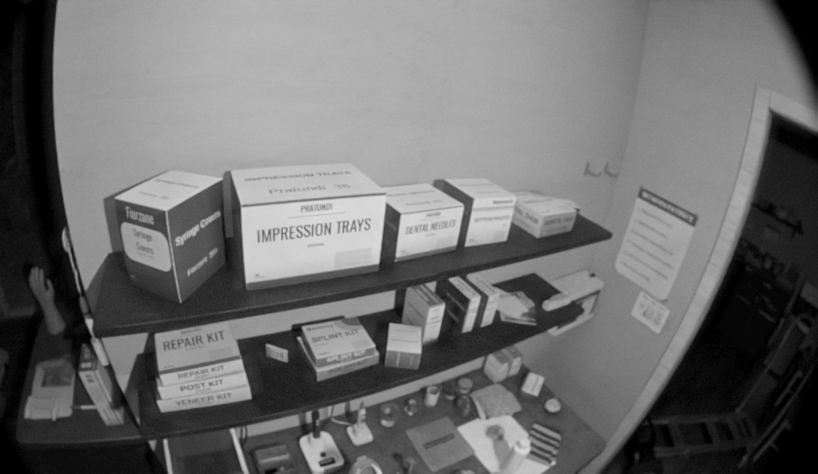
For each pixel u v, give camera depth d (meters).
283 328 0.939
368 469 0.813
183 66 0.587
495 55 0.894
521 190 1.142
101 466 0.921
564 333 1.735
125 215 0.514
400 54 0.782
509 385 1.381
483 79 0.908
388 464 1.033
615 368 1.478
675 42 1.052
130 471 0.993
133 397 0.792
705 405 2.260
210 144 0.677
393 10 0.728
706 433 1.993
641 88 1.237
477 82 0.904
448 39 0.817
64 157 0.526
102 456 0.910
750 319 2.713
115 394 0.967
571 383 1.707
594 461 1.544
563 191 1.251
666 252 1.245
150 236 0.517
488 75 0.910
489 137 0.996
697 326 1.158
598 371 1.562
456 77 0.871
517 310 1.130
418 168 0.932
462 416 1.225
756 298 2.655
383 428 1.158
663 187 1.230
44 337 1.145
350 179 0.704
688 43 1.005
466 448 1.099
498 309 1.130
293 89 0.711
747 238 3.088
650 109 1.223
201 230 0.590
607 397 1.512
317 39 0.687
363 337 0.874
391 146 0.871
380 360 0.894
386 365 0.878
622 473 1.812
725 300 3.010
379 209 0.674
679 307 1.200
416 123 0.876
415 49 0.792
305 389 0.780
